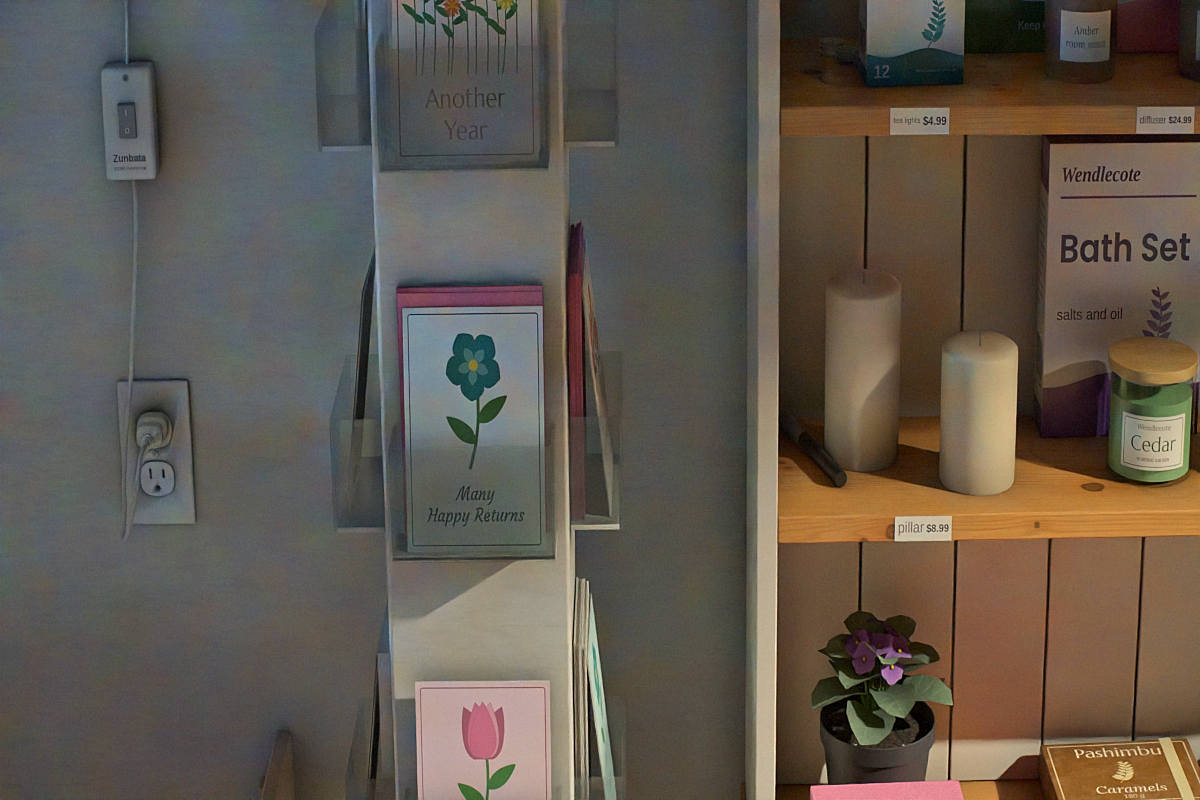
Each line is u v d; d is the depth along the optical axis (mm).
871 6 2162
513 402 2104
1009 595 2459
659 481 2462
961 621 2467
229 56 2360
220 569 2492
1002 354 2231
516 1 2018
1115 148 2291
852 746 2359
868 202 2361
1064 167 2295
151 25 2353
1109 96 2151
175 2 2347
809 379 2406
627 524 2473
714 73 2358
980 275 2377
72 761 2548
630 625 2501
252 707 2529
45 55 2361
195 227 2403
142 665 2519
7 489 2473
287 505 2473
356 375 2150
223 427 2454
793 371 2404
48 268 2415
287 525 2479
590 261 2406
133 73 2339
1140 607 2464
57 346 2435
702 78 2359
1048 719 2493
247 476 2466
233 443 2458
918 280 2379
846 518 2227
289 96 2369
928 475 2295
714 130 2372
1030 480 2281
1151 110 2128
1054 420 2357
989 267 2375
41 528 2483
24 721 2537
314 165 2386
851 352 2277
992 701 2488
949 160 2349
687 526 2473
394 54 2027
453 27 2022
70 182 2393
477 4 2019
